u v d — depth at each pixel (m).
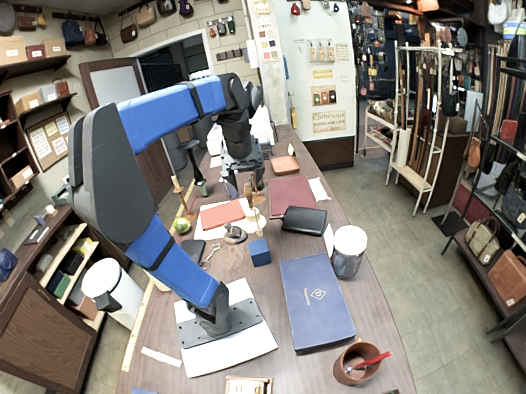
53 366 0.560
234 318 0.404
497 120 1.101
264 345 0.349
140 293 1.164
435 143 1.384
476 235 0.865
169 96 0.214
